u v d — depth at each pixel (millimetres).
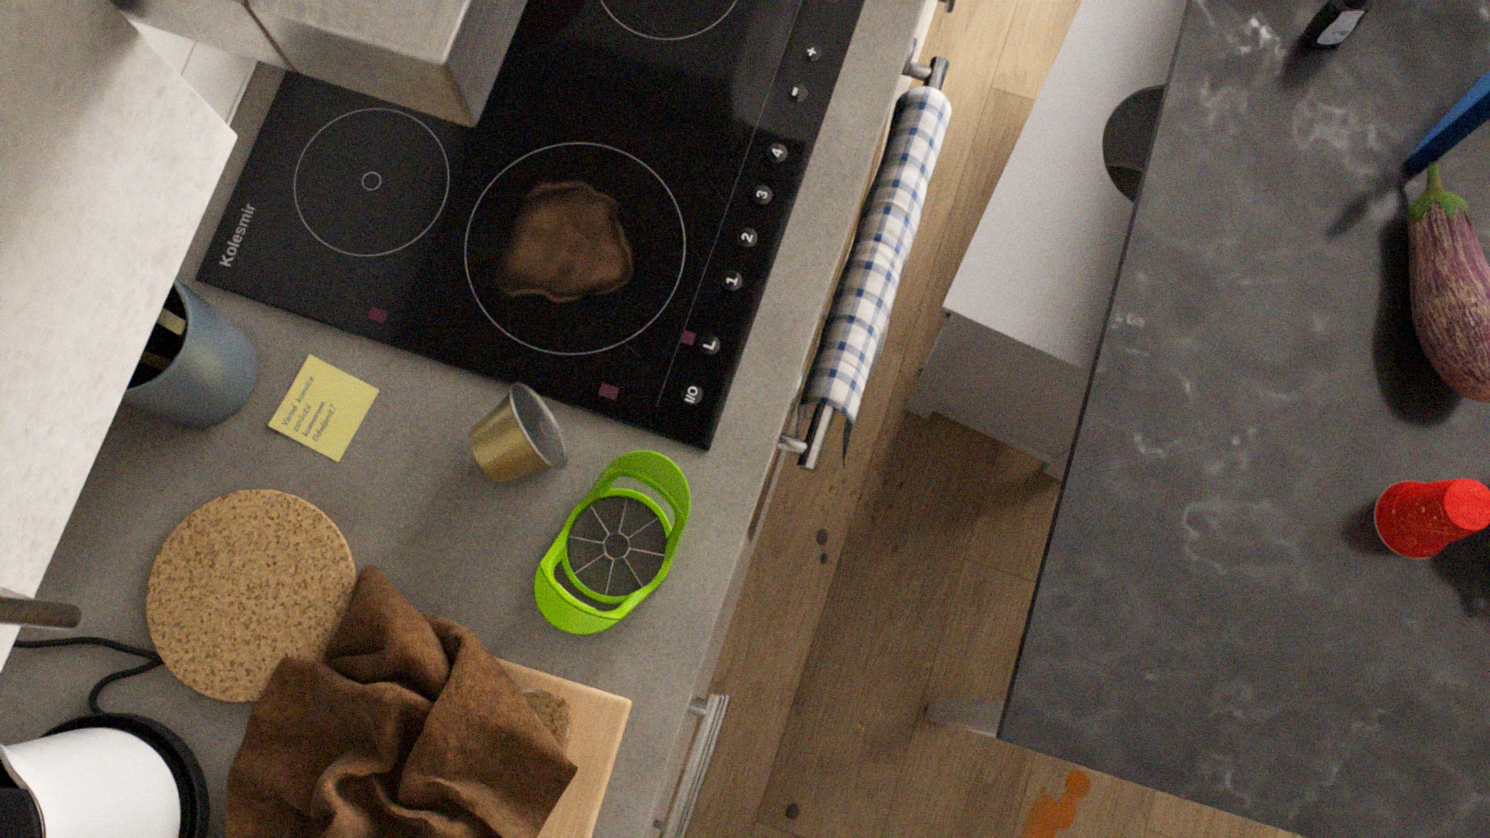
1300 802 1271
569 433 1194
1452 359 1282
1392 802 1269
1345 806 1269
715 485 1181
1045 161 1567
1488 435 1342
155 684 1154
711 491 1180
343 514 1183
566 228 1229
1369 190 1401
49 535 624
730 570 1164
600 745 1119
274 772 1112
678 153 1244
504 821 1075
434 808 1097
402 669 1107
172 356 1195
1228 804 1272
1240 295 1380
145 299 640
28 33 503
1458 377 1281
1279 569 1318
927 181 1466
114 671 1158
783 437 1379
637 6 1277
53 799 948
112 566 1177
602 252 1223
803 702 2027
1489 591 1309
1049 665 1303
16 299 546
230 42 555
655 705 1141
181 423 1170
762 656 2043
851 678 2033
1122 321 1376
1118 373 1365
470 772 1087
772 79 1258
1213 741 1285
